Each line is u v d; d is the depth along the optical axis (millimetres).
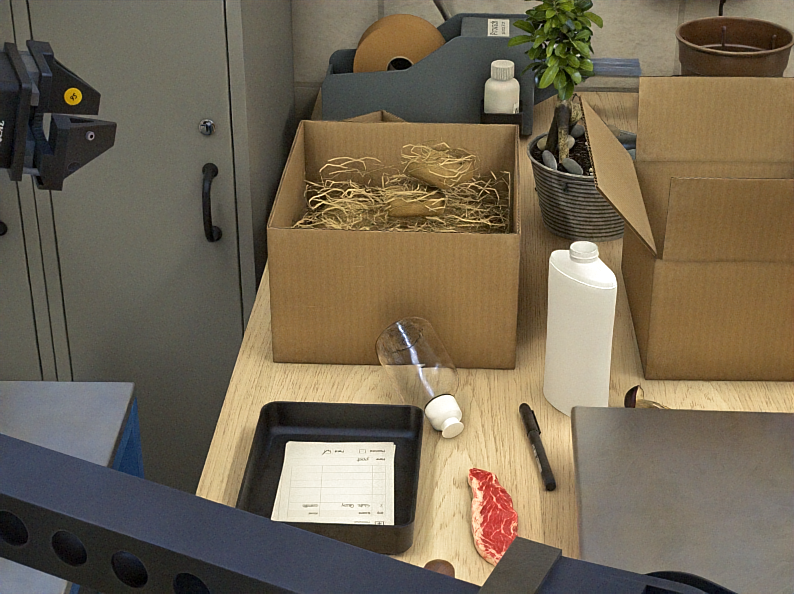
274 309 1640
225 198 2022
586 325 1513
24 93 1039
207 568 555
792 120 1773
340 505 1434
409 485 1462
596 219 1905
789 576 1252
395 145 1862
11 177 1060
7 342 2147
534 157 1934
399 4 2352
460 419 1548
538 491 1461
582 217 1906
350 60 2294
